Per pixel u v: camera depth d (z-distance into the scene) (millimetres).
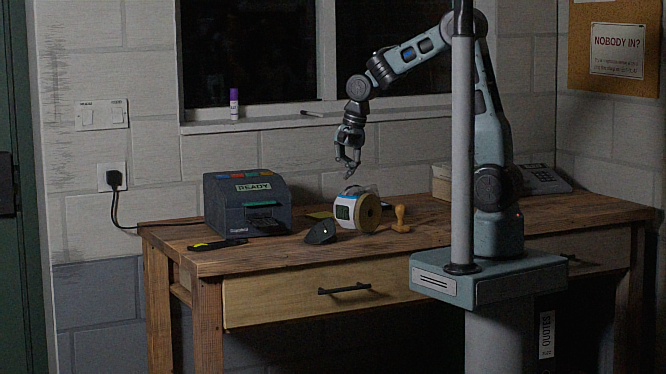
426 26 7628
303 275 2734
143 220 3107
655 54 3186
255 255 2665
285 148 3265
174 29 3060
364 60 7457
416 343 3578
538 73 3624
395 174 3444
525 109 3623
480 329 2578
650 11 3188
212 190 2919
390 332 3527
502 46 3546
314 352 3416
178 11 3184
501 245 2551
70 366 3078
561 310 3750
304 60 7266
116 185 3047
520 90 3603
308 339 3400
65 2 2917
